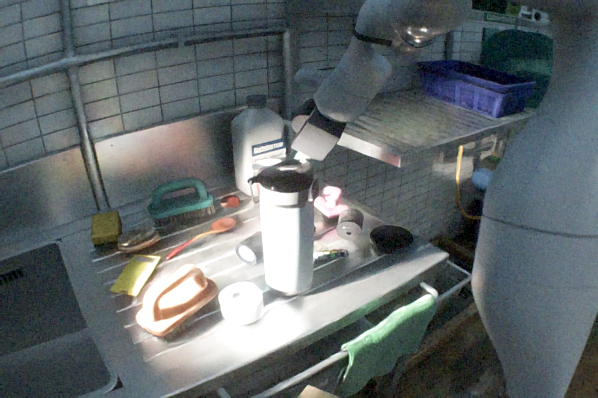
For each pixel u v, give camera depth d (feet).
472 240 7.262
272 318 2.190
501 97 3.635
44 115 2.544
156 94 3.022
